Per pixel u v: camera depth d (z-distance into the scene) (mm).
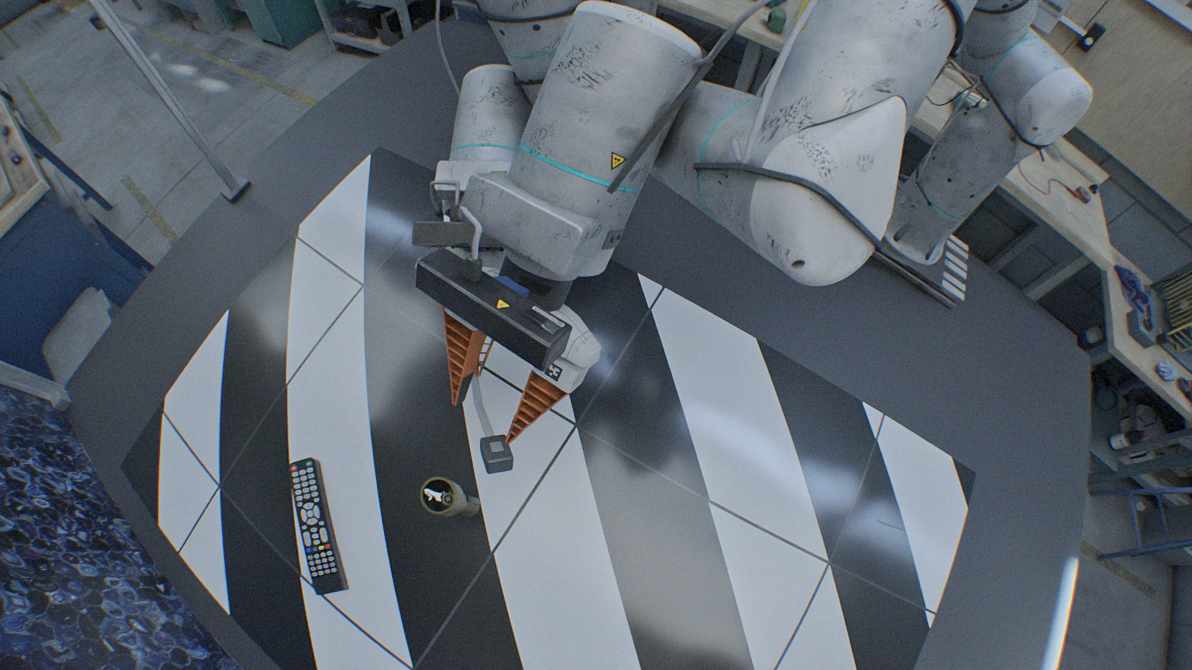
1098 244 933
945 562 551
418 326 676
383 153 825
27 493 353
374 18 2131
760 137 248
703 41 293
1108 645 1125
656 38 259
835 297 737
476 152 501
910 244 711
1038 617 501
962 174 554
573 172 300
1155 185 901
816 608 529
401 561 535
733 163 252
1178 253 985
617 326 692
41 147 1334
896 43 201
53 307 1032
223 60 2458
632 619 523
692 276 736
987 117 473
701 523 580
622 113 282
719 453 621
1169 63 678
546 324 319
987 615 510
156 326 645
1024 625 498
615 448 618
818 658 498
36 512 346
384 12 2164
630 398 648
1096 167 1030
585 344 379
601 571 549
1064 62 365
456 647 493
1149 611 1170
